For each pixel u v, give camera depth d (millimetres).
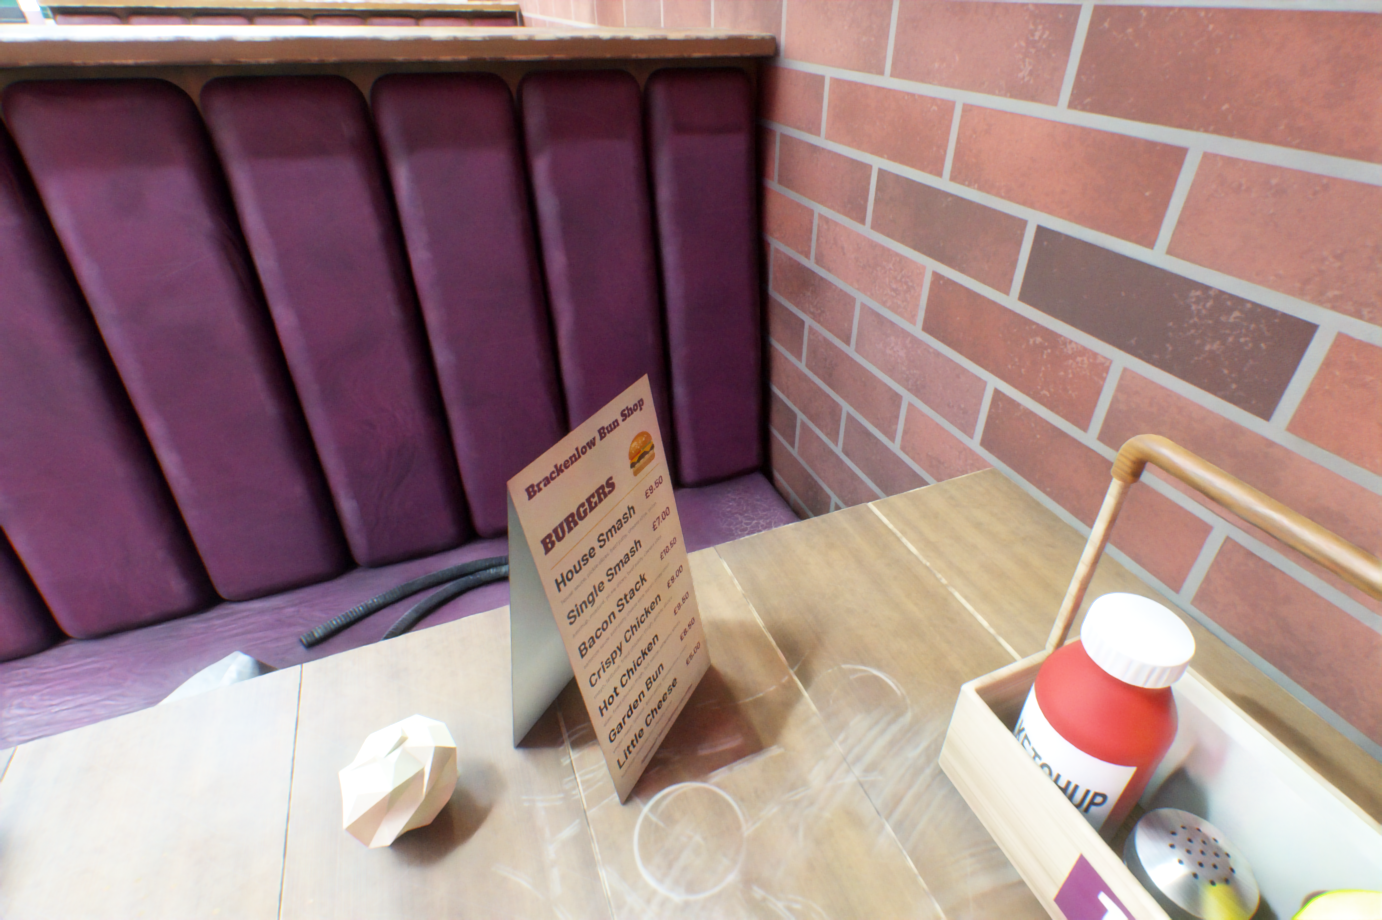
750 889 338
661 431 1014
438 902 331
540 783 381
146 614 820
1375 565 229
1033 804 323
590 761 392
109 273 689
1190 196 438
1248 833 315
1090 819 318
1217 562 473
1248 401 432
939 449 728
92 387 720
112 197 669
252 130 694
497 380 887
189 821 360
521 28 834
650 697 387
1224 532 464
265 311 772
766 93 905
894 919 328
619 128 835
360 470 859
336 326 789
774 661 454
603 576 336
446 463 907
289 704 420
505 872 342
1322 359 391
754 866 347
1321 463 402
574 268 874
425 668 444
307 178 727
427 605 852
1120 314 501
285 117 701
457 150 773
